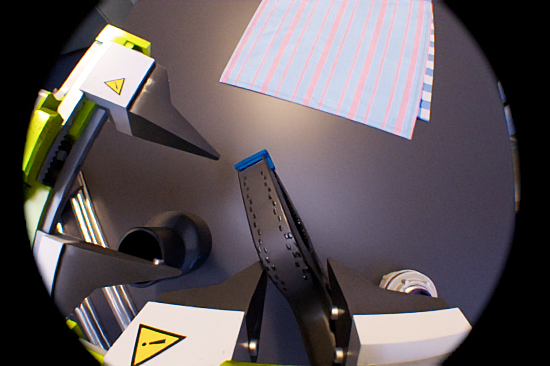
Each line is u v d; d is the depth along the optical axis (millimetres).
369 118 271
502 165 241
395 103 270
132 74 115
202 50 323
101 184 297
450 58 278
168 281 260
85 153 112
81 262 90
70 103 98
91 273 92
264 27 315
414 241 239
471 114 259
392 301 74
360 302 75
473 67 271
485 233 229
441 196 245
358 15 303
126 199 288
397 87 274
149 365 50
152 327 63
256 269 111
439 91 270
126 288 262
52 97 89
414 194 249
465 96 265
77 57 1546
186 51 327
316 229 254
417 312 64
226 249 260
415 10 296
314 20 309
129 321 235
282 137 281
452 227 236
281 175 271
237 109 295
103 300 264
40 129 79
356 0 310
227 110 297
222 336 61
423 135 261
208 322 66
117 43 113
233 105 297
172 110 128
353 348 64
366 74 282
